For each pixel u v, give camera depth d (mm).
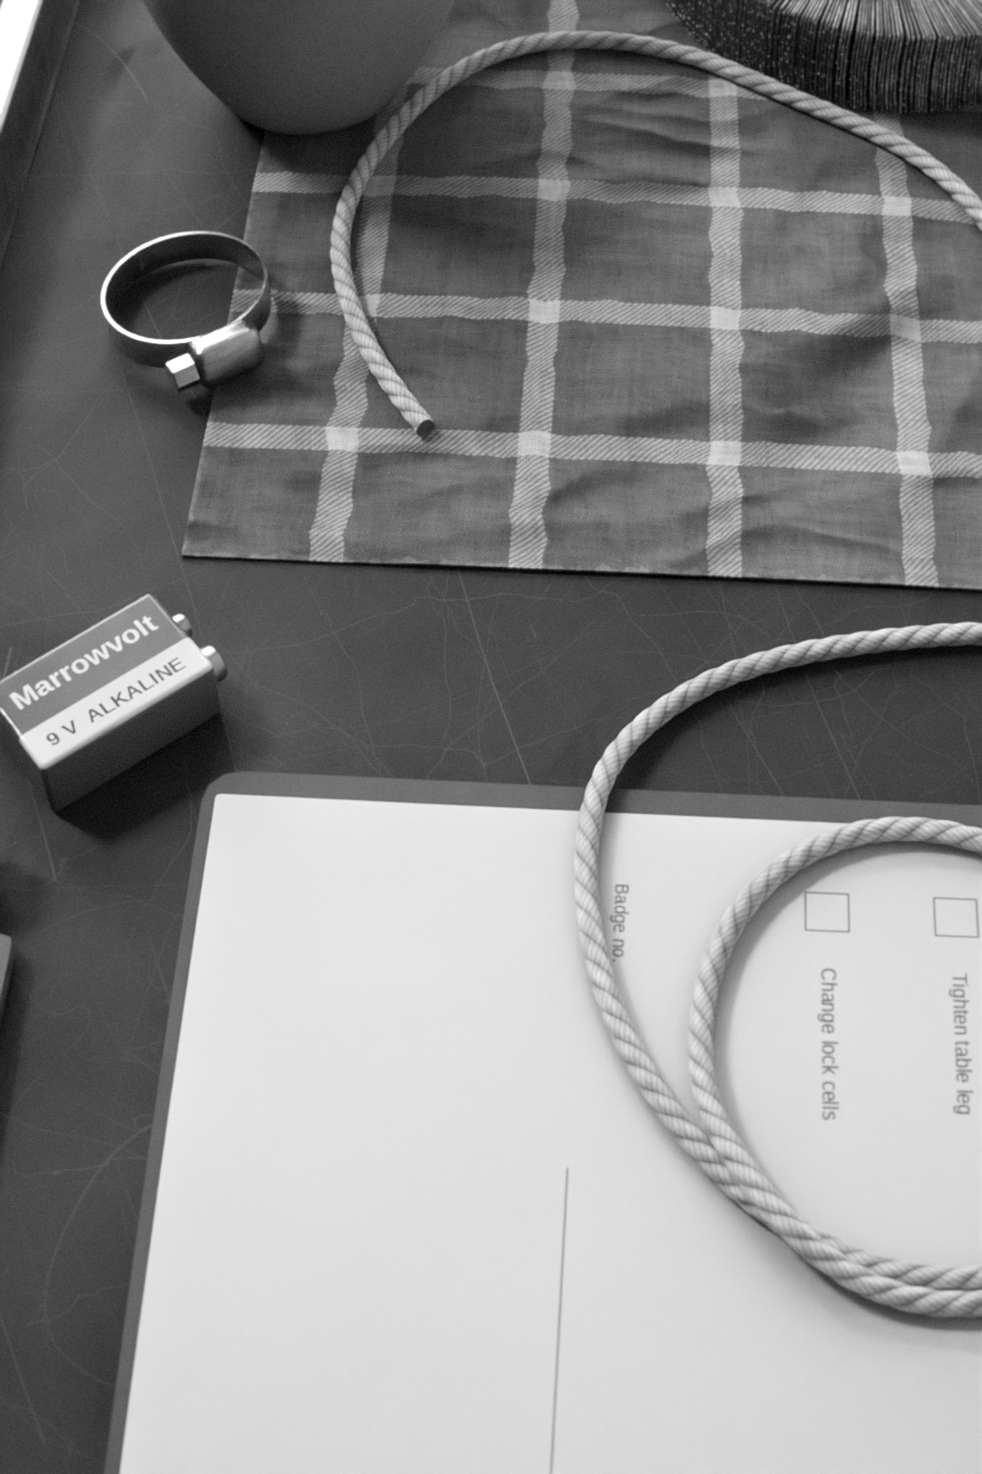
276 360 582
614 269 600
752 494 556
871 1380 429
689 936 485
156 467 564
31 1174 458
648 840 498
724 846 497
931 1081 465
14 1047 475
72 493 560
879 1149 457
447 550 546
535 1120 461
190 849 502
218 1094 465
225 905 490
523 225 609
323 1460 421
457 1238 447
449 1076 467
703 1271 443
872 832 493
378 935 485
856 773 512
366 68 596
